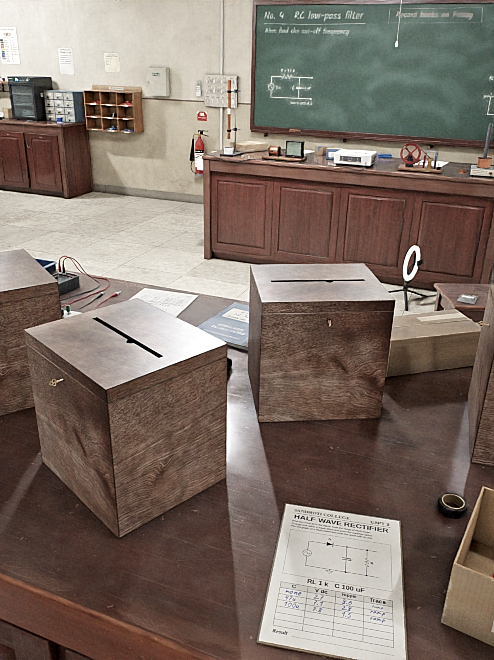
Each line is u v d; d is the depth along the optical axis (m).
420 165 4.735
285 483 1.183
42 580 0.953
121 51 6.962
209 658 0.838
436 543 1.044
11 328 1.318
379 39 5.865
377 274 4.799
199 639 0.863
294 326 1.283
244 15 6.287
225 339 1.747
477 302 2.827
